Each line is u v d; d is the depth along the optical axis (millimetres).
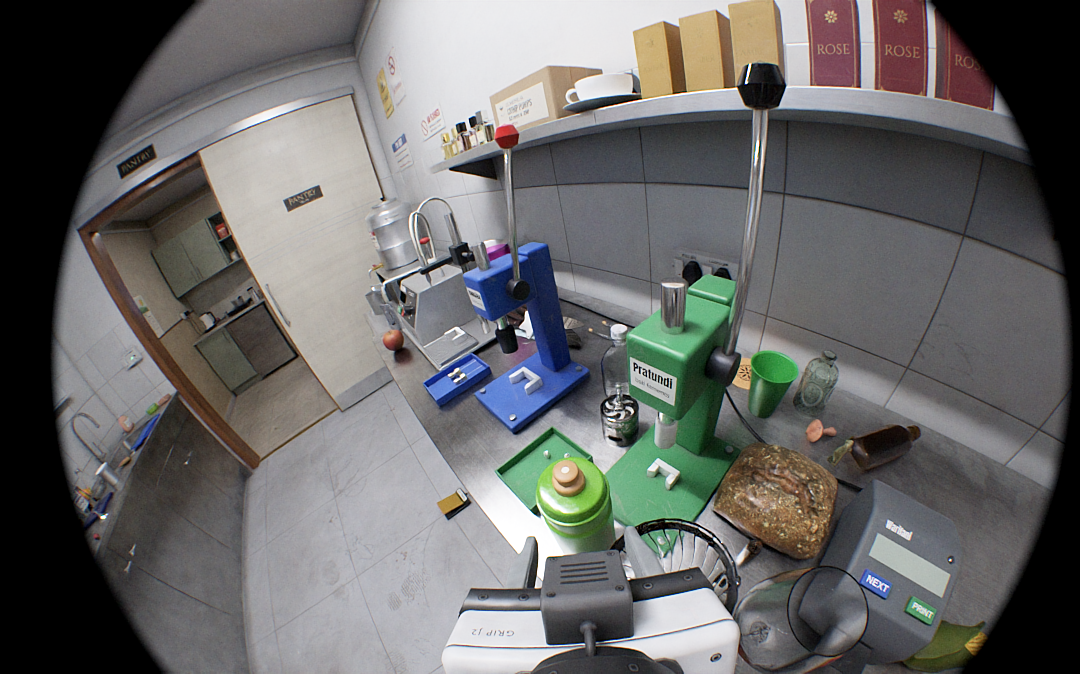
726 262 539
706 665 73
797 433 442
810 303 474
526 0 486
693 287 309
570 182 770
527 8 501
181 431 1119
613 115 374
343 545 1247
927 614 119
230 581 926
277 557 1166
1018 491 180
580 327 831
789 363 447
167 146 762
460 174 1161
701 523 372
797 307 499
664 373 256
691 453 447
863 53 199
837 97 176
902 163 245
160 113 640
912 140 218
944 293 271
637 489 418
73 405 537
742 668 214
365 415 2091
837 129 293
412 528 1320
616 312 862
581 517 252
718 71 272
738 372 586
